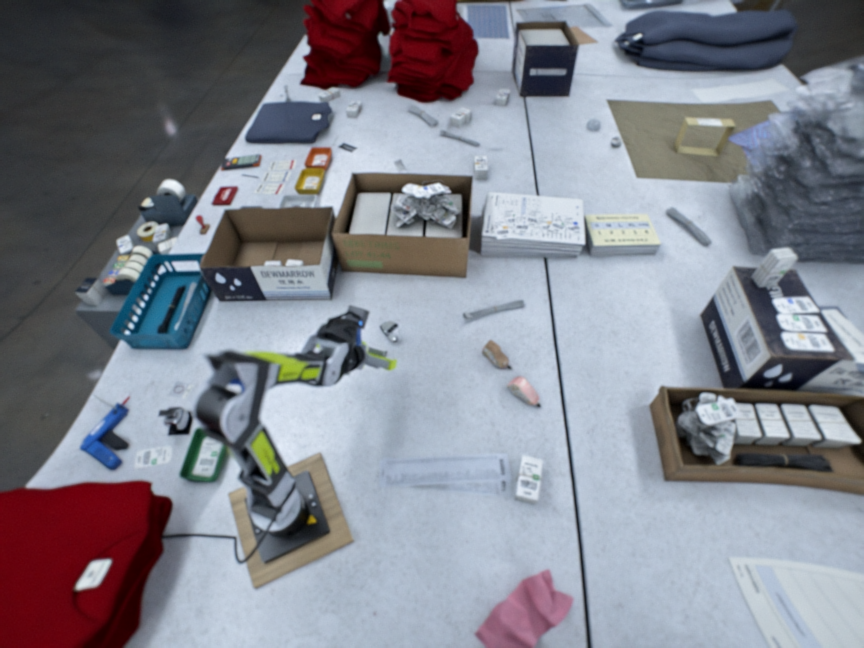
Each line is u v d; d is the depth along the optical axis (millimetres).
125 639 771
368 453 1004
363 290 1297
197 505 940
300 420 1056
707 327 1173
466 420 1047
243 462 747
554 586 839
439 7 1757
